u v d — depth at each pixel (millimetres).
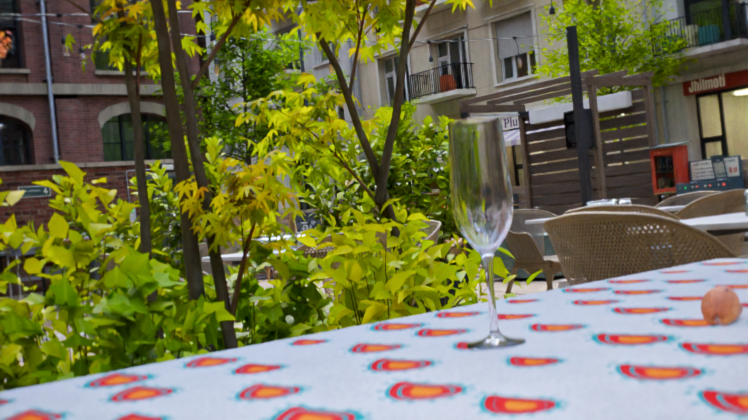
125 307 1334
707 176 12422
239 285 1803
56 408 789
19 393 895
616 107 13278
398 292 1682
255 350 1039
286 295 1866
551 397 636
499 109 14551
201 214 1786
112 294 1401
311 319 2149
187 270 1845
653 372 688
